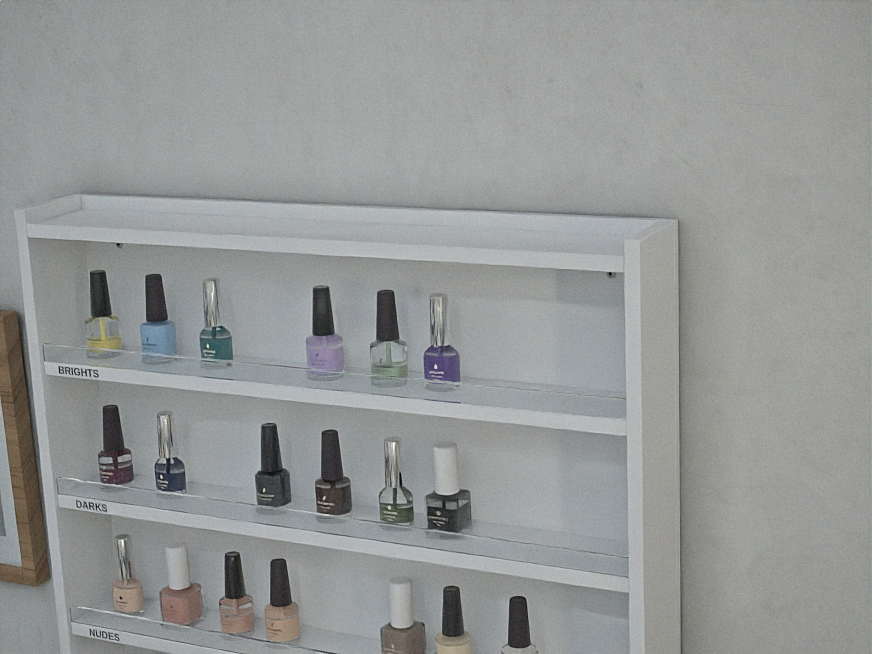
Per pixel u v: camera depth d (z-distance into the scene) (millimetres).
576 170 1235
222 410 1425
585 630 1313
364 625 1411
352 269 1331
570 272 1244
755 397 1214
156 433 1465
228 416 1424
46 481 1437
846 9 1118
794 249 1174
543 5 1216
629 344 1154
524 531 1305
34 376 1414
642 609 1200
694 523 1260
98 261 1448
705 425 1237
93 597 1497
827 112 1140
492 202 1273
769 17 1143
